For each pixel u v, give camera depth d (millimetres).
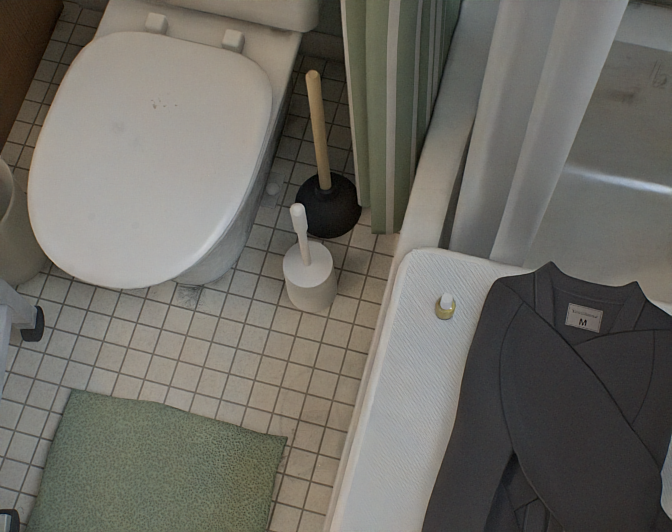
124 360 1876
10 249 1791
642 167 1866
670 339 1404
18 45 2009
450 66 1626
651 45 1636
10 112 2041
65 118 1575
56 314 1913
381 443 1386
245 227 1909
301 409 1832
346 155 2019
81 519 1758
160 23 1655
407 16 1194
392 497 1359
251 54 1662
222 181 1527
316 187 1872
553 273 1464
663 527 1326
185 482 1779
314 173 2006
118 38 1627
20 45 2017
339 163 2013
